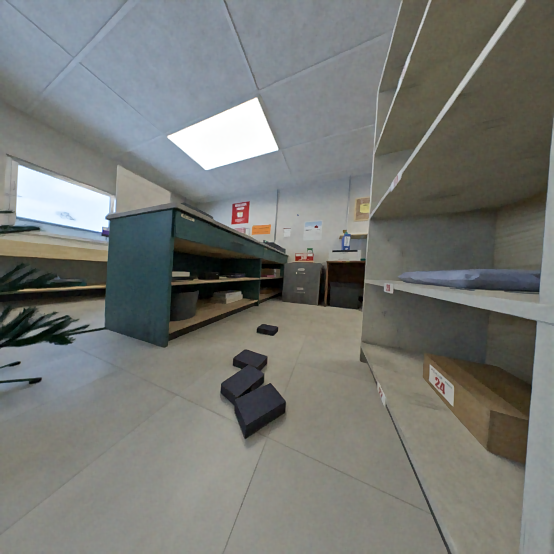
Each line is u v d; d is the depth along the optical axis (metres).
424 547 0.207
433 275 0.312
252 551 0.200
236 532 0.214
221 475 0.273
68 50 1.035
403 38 0.493
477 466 0.231
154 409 0.396
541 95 0.195
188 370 0.553
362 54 1.004
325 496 0.251
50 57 1.073
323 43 0.963
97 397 0.426
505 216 0.485
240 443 0.324
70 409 0.387
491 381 0.320
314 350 0.730
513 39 0.151
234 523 0.221
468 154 0.291
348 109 1.341
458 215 0.546
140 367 0.560
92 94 1.295
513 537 0.168
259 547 0.203
